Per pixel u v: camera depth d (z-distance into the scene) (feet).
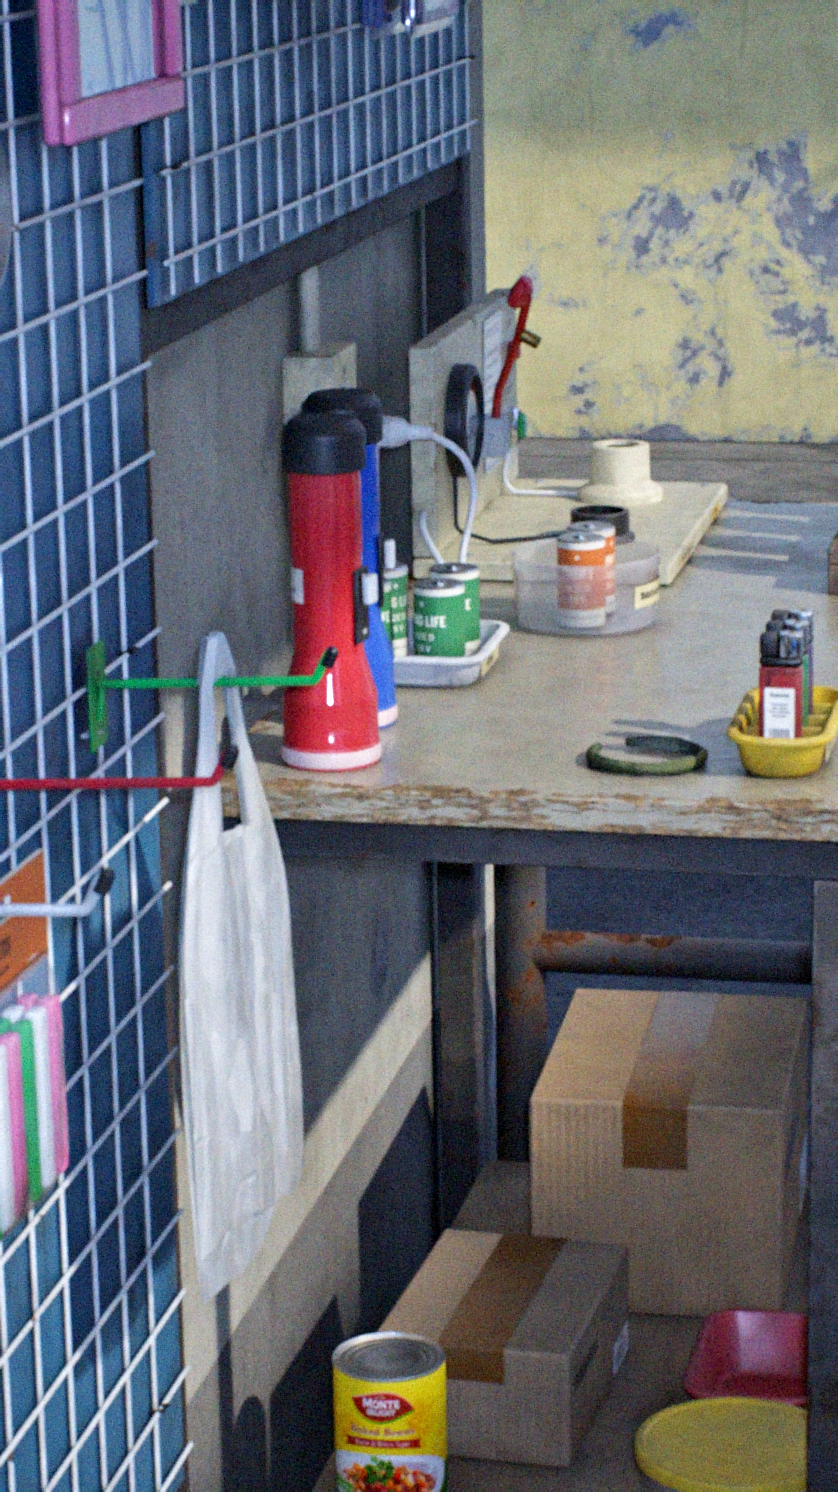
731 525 9.057
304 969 8.497
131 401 6.411
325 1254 8.818
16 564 5.810
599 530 7.981
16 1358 5.958
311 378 8.074
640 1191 8.749
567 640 7.856
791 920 15.336
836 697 7.011
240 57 6.981
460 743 7.017
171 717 7.294
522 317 8.523
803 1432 7.362
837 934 6.647
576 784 6.710
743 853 6.645
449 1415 8.067
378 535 7.092
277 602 8.117
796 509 9.244
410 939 9.676
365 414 6.980
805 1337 8.426
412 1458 7.777
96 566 6.239
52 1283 6.138
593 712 7.235
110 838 6.380
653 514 8.946
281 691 8.183
